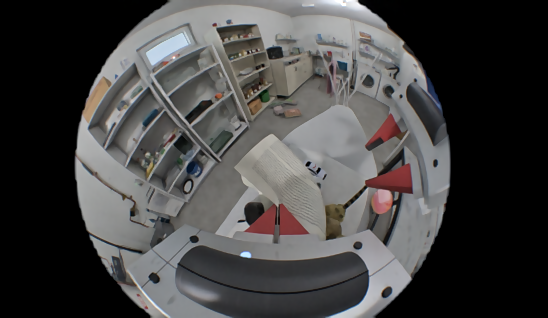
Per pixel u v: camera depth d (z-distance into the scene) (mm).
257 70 1454
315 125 385
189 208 1331
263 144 167
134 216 747
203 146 1597
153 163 869
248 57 1385
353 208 211
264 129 1741
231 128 1791
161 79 631
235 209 298
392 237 113
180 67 733
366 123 1312
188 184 1467
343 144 314
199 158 1476
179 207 1270
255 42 1130
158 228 1033
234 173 1446
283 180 162
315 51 1984
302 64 1842
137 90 389
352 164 272
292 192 156
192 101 1149
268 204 279
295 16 989
